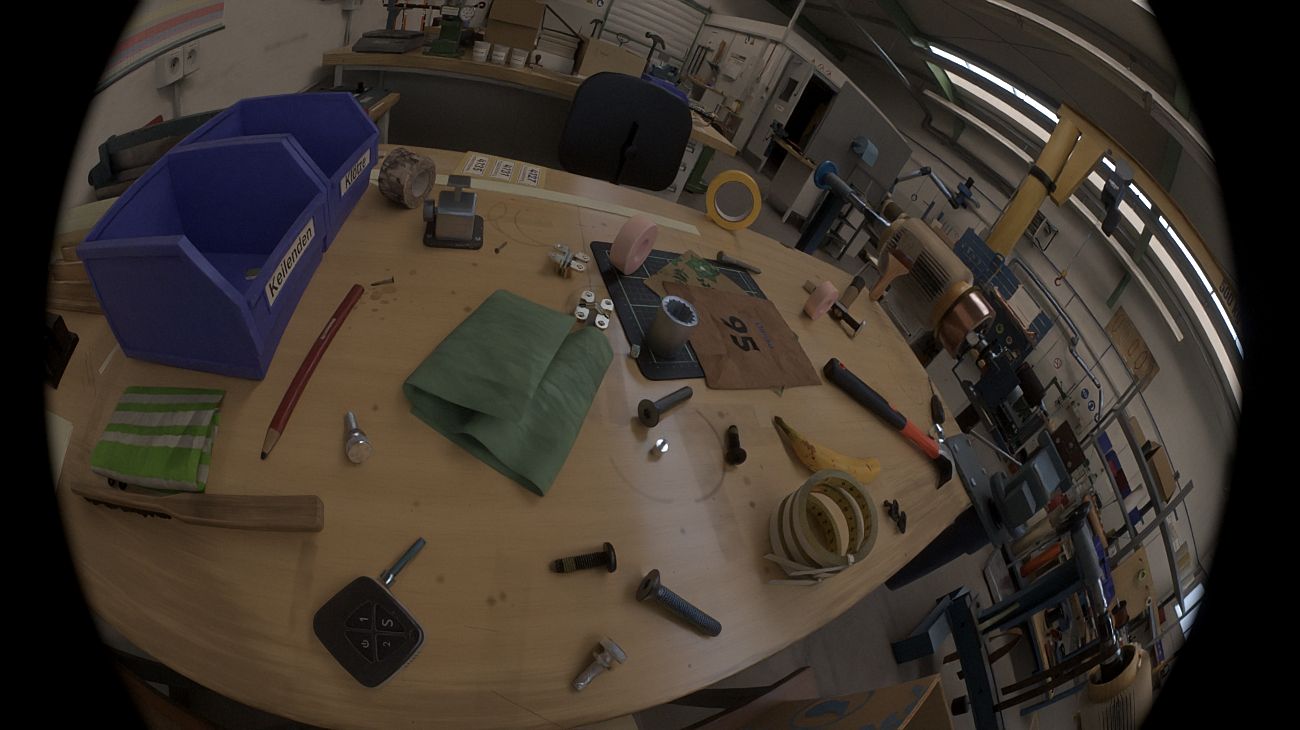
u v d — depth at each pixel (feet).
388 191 1.125
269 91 1.884
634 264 1.451
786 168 14.286
